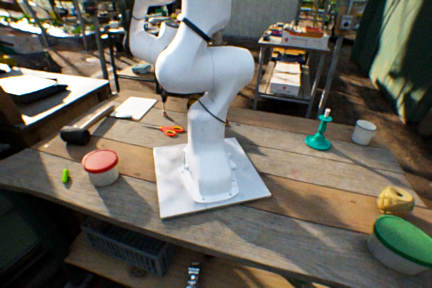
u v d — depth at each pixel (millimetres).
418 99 2729
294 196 716
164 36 789
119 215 632
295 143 964
